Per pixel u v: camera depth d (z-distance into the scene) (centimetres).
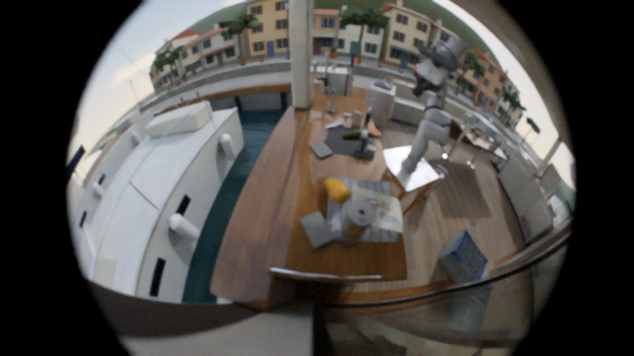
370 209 32.7
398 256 42.4
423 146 68.0
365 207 33.0
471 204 157.3
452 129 193.9
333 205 53.9
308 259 41.9
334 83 252.6
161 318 6.9
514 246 100.4
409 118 270.8
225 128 254.6
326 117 94.8
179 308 13.1
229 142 244.5
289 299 78.7
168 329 5.9
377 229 48.5
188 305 16.7
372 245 45.1
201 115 221.8
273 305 45.2
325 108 104.3
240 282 39.9
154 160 175.9
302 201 54.5
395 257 42.3
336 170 64.7
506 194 172.0
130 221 97.3
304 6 50.0
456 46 21.1
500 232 122.5
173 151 189.5
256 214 56.6
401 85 250.5
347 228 34.5
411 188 73.2
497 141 126.3
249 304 35.7
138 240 87.2
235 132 295.8
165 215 127.2
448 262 102.1
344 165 66.8
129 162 175.6
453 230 133.8
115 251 60.8
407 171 81.1
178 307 13.2
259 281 41.1
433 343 60.3
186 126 215.2
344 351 40.3
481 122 238.6
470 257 93.2
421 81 34.5
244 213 56.4
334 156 70.3
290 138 88.2
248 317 25.9
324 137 79.7
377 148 76.3
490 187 183.2
